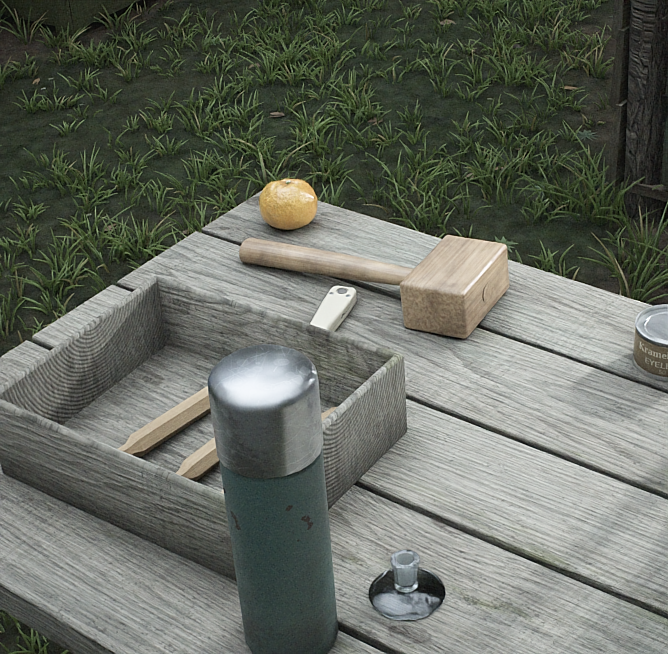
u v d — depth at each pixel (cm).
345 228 168.2
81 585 119.0
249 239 162.1
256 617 107.5
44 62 418.6
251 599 106.7
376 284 157.1
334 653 110.8
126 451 129.9
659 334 138.2
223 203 331.5
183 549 120.6
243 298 156.2
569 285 154.6
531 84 378.7
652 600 113.3
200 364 144.4
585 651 109.2
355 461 127.2
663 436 131.2
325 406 137.1
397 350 145.9
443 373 142.0
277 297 156.0
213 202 325.3
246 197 328.3
